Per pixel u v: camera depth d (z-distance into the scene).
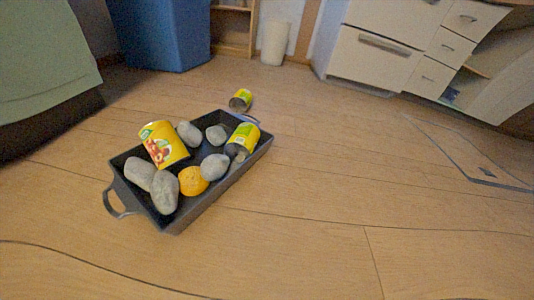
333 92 1.053
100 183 0.299
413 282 0.244
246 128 0.410
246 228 0.291
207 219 0.291
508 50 0.937
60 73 0.324
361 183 0.428
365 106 0.951
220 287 0.215
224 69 1.068
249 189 0.359
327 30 1.165
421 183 0.469
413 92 1.226
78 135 0.390
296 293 0.223
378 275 0.253
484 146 0.929
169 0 0.615
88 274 0.184
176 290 0.214
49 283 0.165
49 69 0.298
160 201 0.252
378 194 0.406
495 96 1.090
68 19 0.308
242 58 1.448
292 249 0.274
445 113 1.373
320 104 0.833
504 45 0.958
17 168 0.274
